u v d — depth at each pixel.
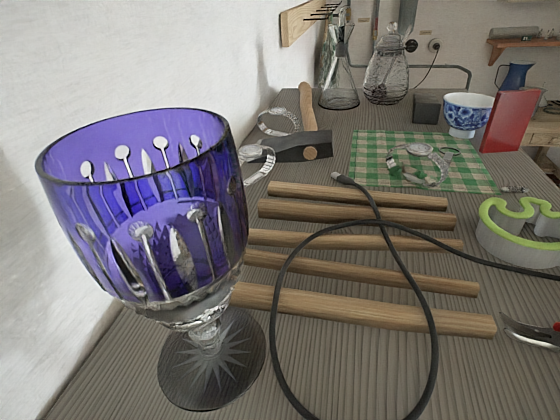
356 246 0.328
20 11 0.189
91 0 0.237
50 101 0.210
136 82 0.292
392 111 0.660
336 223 0.366
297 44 1.055
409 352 0.238
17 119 0.190
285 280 0.302
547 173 2.414
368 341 0.247
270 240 0.339
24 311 0.202
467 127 0.510
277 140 0.527
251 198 0.420
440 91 0.756
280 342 0.250
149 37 0.306
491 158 0.475
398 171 0.432
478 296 0.275
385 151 0.508
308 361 0.236
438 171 0.450
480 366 0.226
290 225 0.369
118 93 0.270
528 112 0.454
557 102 2.089
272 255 0.311
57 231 0.221
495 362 0.228
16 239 0.194
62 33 0.216
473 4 1.924
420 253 0.321
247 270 0.315
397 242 0.322
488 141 0.477
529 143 1.886
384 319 0.249
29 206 0.201
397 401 0.211
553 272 0.292
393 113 0.651
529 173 0.435
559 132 1.771
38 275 0.210
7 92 0.184
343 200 0.398
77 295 0.242
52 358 0.224
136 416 0.211
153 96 0.318
